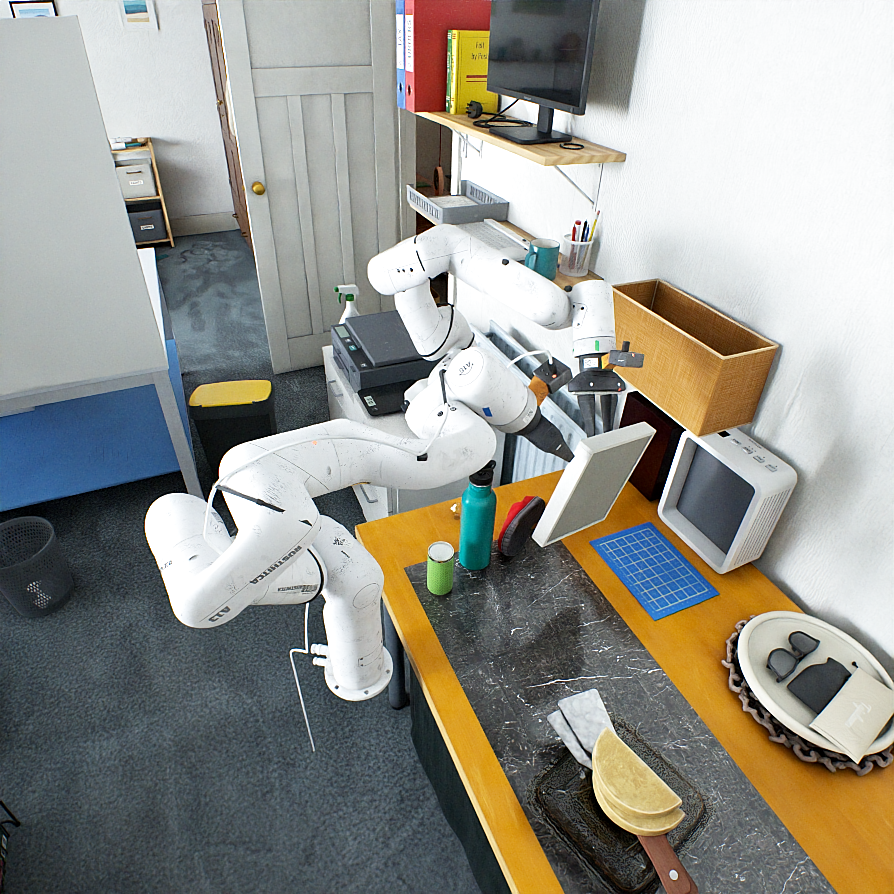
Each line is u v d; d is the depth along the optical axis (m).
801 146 1.049
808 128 1.029
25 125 1.491
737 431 1.294
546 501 1.493
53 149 1.546
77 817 1.525
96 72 4.407
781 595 1.266
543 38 1.418
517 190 1.984
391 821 1.555
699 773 0.962
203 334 3.765
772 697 1.032
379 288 1.236
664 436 1.392
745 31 1.092
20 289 1.701
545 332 2.025
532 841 0.879
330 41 2.570
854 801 0.924
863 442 1.070
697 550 1.357
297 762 1.672
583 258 1.677
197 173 5.095
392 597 1.243
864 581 1.126
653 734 1.016
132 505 2.497
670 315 1.439
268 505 0.611
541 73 1.460
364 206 3.057
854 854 0.861
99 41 4.305
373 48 2.648
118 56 4.406
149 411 2.645
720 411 1.217
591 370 1.052
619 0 1.365
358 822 1.550
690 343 1.199
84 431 2.513
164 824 1.525
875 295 0.991
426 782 1.639
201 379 3.326
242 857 1.472
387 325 2.294
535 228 1.936
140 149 4.559
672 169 1.346
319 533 0.950
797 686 1.036
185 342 3.675
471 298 2.511
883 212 0.946
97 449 2.416
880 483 1.056
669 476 1.386
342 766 1.668
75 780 1.602
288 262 3.051
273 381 3.326
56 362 1.858
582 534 1.403
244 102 2.554
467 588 1.266
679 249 1.385
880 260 0.969
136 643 1.964
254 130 2.633
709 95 1.204
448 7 1.784
